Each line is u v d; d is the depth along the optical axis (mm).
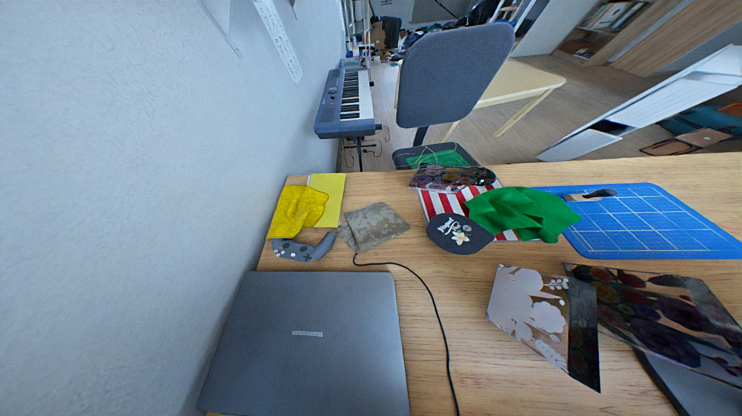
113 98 186
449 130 1191
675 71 1757
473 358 233
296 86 692
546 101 1729
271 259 350
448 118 727
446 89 593
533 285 221
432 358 237
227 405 216
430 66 512
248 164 384
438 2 3519
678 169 381
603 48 1904
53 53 152
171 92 242
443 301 276
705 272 264
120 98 191
